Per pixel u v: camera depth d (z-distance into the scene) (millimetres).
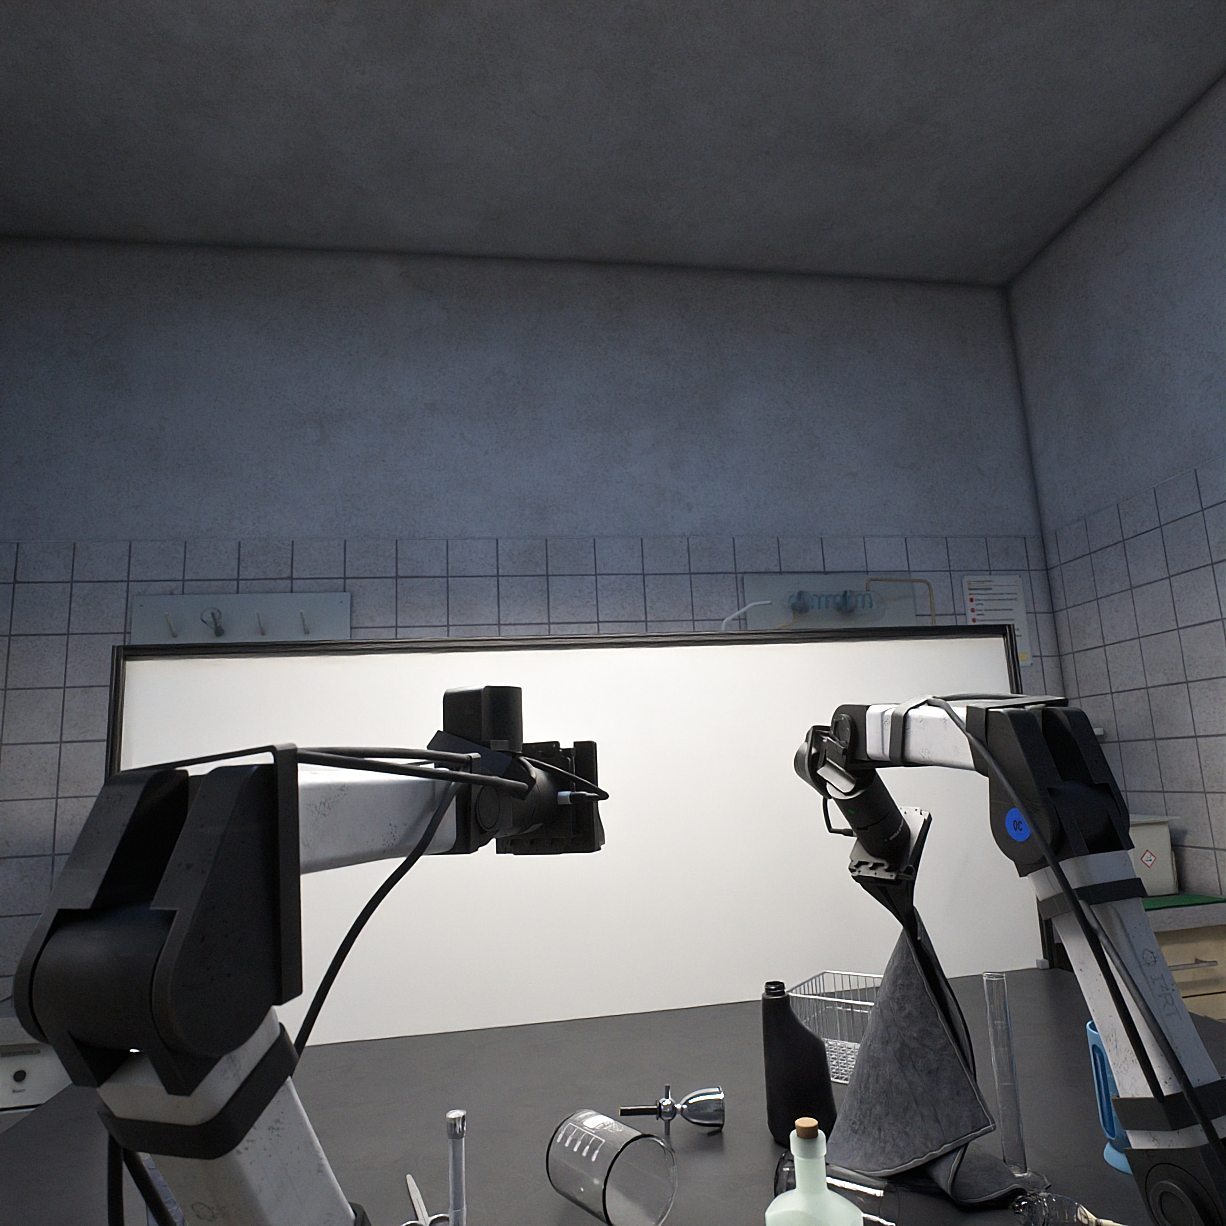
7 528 2346
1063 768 703
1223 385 2166
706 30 1935
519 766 628
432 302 2691
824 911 1740
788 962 1707
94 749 2272
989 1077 1204
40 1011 350
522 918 1634
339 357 2604
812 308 2926
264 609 2404
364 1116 1185
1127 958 604
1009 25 1960
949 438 2922
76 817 2233
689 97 2131
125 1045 346
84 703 2289
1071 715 705
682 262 2841
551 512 2627
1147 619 2435
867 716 867
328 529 2500
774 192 2510
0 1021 1567
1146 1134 570
